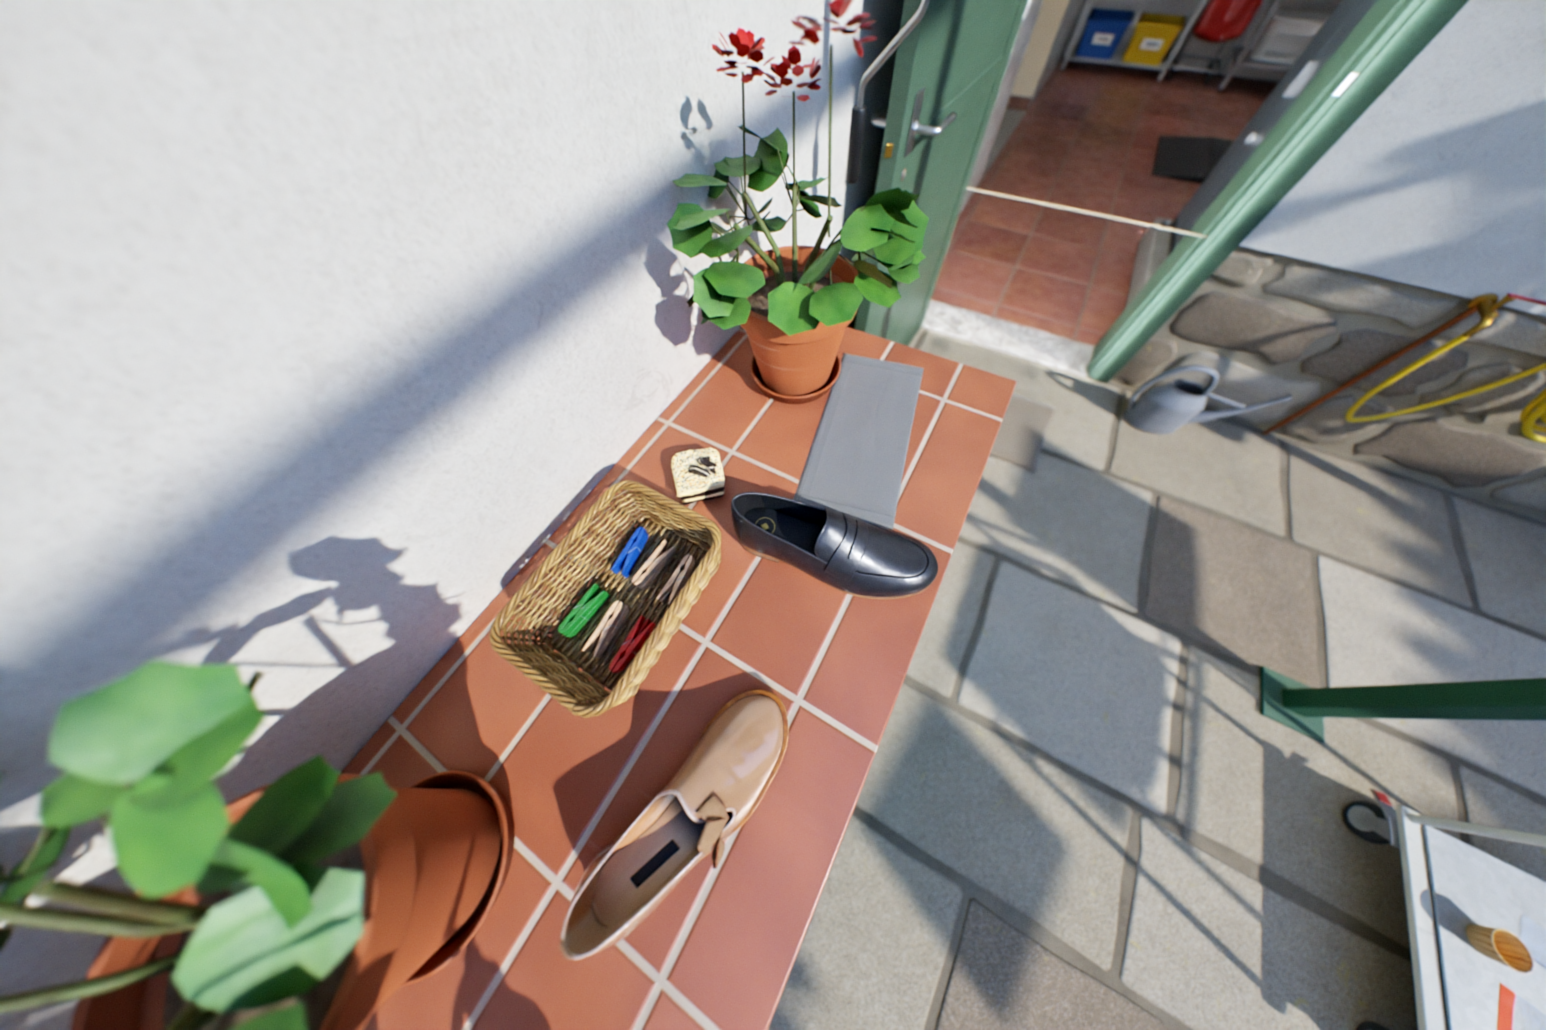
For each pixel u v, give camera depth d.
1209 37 3.330
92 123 0.181
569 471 0.561
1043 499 1.501
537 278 0.407
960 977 0.897
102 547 0.237
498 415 0.433
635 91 0.410
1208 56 3.644
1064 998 0.872
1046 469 1.567
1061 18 2.899
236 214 0.230
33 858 0.203
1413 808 0.999
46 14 0.161
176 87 0.196
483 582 0.510
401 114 0.272
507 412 0.441
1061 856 0.994
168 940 0.258
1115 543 1.401
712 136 0.526
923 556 0.495
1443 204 0.976
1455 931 0.791
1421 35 0.818
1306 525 1.400
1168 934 0.914
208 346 0.242
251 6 0.204
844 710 0.449
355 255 0.283
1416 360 1.222
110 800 0.181
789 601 0.513
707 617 0.508
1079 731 1.127
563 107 0.359
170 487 0.252
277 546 0.313
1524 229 0.939
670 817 0.389
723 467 0.623
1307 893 0.936
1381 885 0.931
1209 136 3.009
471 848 0.350
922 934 0.937
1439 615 1.228
